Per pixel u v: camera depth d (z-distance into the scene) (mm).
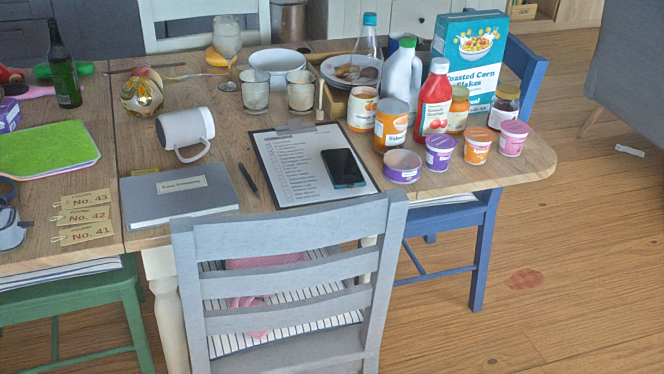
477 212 1764
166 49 1893
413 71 1482
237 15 3187
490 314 2034
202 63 1790
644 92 2524
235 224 968
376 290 1181
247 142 1442
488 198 1753
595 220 2471
